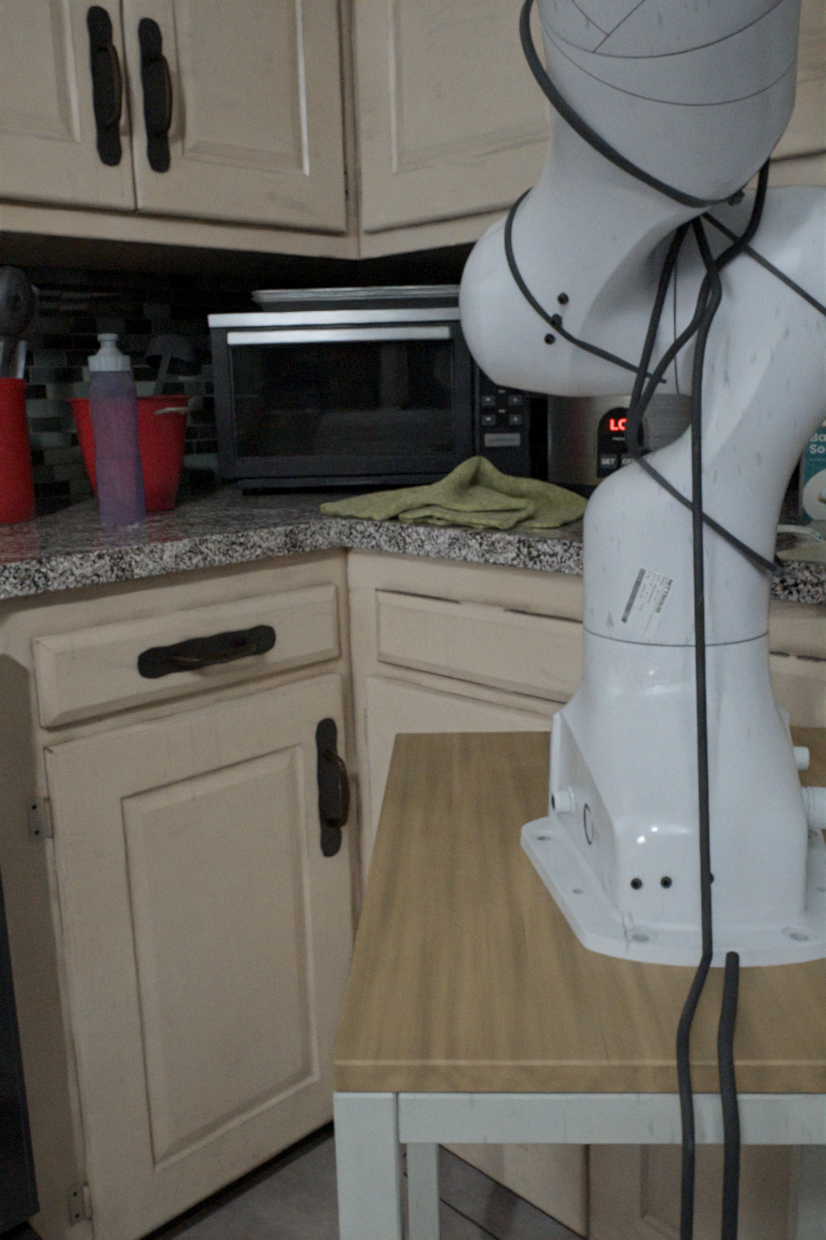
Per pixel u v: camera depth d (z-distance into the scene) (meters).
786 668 0.964
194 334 1.898
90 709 1.152
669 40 0.430
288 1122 1.427
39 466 1.734
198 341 1.906
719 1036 0.478
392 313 1.589
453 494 1.277
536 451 1.926
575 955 0.560
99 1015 1.205
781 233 0.561
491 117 1.469
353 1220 0.493
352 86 1.670
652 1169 1.181
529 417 1.620
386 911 0.613
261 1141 1.398
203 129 1.480
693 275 0.572
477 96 1.480
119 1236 1.262
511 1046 0.484
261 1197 1.469
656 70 0.442
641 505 0.607
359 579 1.387
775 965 0.545
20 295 1.325
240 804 1.306
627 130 0.472
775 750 0.601
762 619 0.630
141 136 1.417
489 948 0.569
